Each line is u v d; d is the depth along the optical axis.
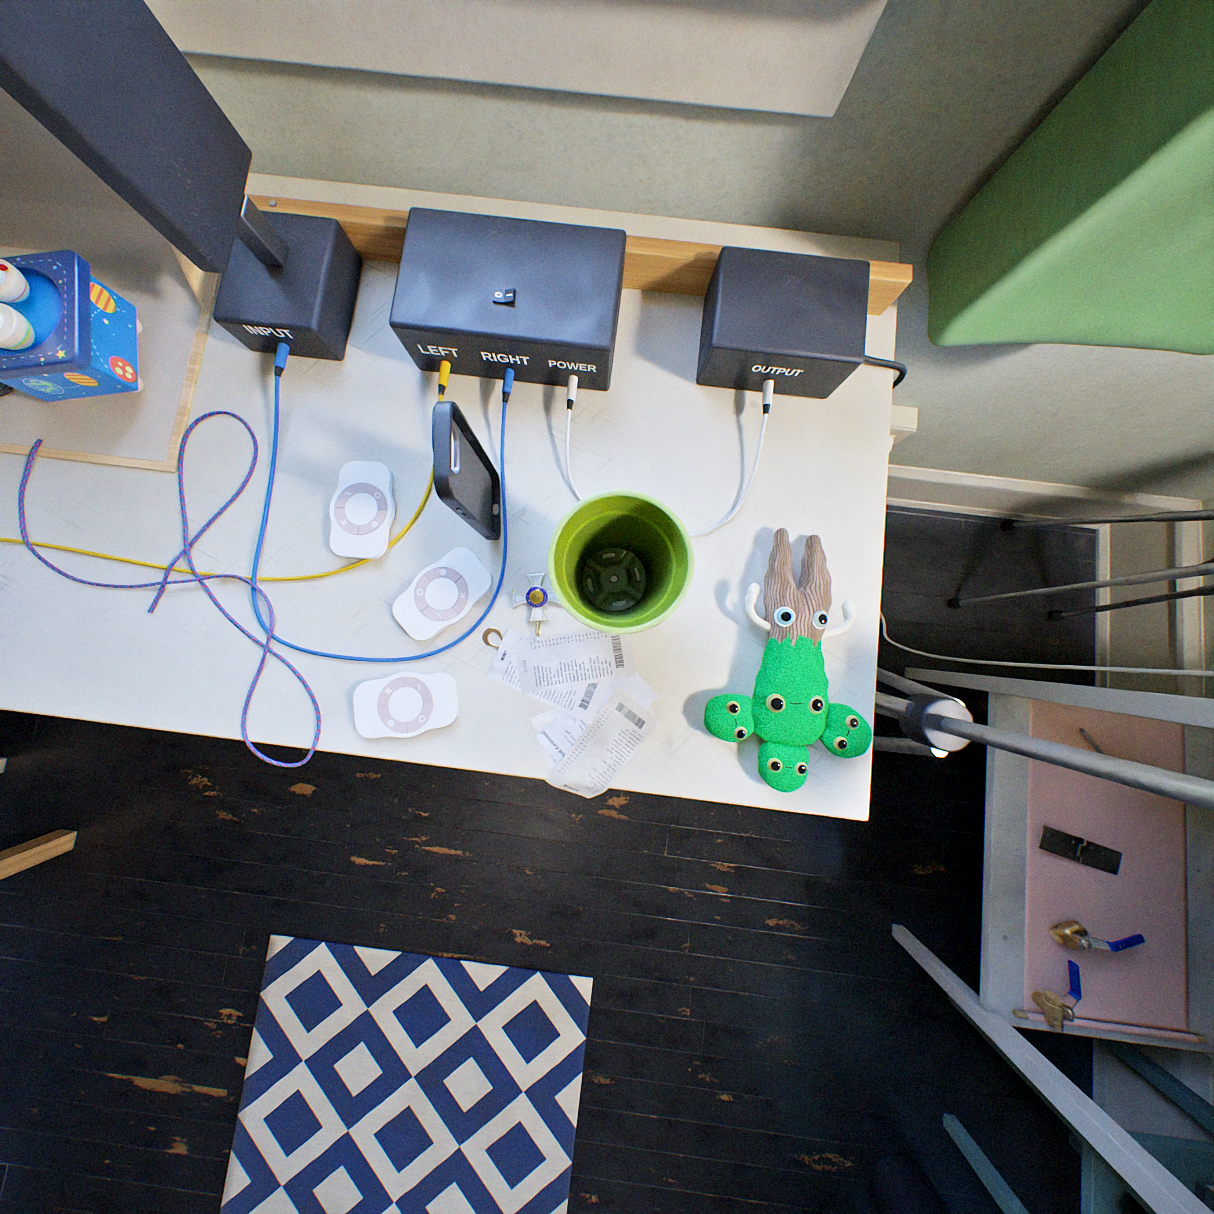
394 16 0.334
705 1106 1.037
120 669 0.415
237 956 1.077
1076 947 0.816
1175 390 0.653
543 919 1.081
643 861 1.094
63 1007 1.066
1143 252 0.365
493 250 0.381
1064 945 0.839
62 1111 1.042
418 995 1.060
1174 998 0.828
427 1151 1.026
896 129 0.378
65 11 0.235
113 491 0.433
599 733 0.405
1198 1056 0.887
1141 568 1.075
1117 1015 0.825
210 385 0.444
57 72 0.234
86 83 0.247
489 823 1.105
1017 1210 0.860
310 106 0.416
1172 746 0.876
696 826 1.102
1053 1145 1.026
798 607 0.385
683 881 1.089
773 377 0.410
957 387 0.707
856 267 0.383
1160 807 0.864
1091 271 0.384
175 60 0.291
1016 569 1.165
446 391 0.442
